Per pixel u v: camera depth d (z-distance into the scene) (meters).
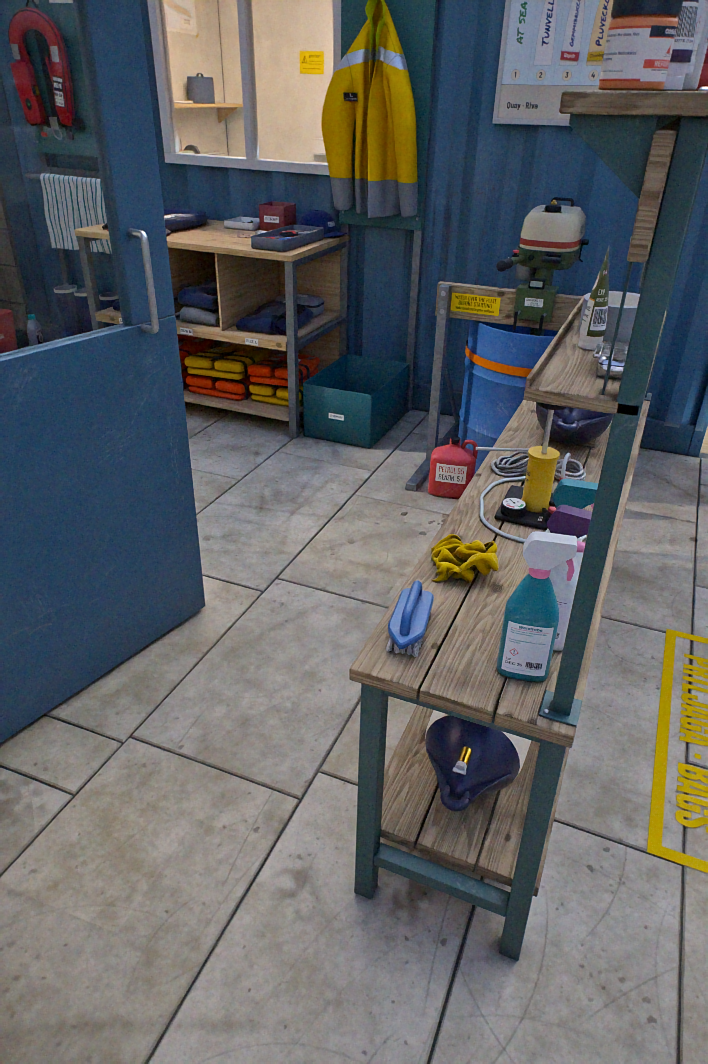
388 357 3.948
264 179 3.761
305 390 3.511
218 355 3.808
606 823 1.743
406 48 3.176
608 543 0.979
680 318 3.315
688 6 0.786
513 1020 1.375
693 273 3.213
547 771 1.202
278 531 2.847
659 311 0.826
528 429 2.126
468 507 1.715
